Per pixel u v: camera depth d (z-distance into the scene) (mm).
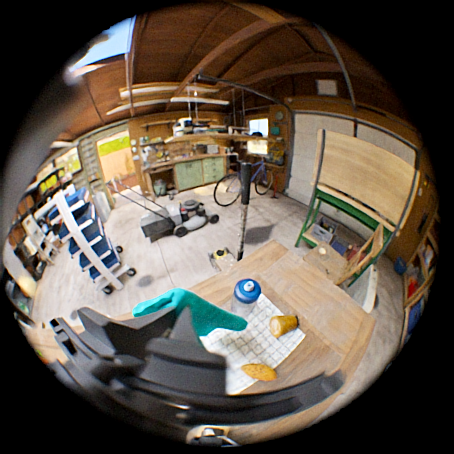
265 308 369
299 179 2436
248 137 1611
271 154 2555
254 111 2571
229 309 385
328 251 856
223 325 177
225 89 1589
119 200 3449
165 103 2102
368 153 411
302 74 997
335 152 691
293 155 2299
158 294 1092
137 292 1082
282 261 529
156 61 707
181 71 1116
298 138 2006
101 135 1803
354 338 140
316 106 1285
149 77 1039
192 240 1769
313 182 1040
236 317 203
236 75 1481
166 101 1946
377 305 450
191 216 1985
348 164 628
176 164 2864
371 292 350
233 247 1624
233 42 303
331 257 797
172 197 3126
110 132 1918
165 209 1841
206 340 291
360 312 210
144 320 58
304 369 147
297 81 1223
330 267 723
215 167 3487
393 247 735
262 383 148
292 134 2072
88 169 2041
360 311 214
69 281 940
